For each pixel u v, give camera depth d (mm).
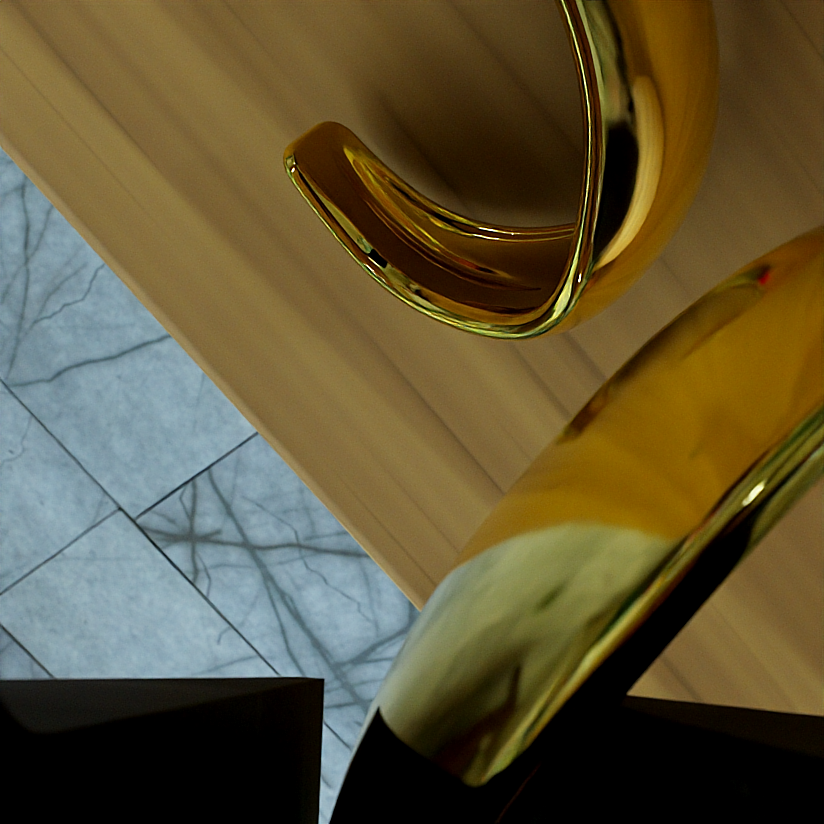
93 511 1305
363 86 221
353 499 258
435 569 262
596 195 180
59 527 1322
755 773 56
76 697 64
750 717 72
